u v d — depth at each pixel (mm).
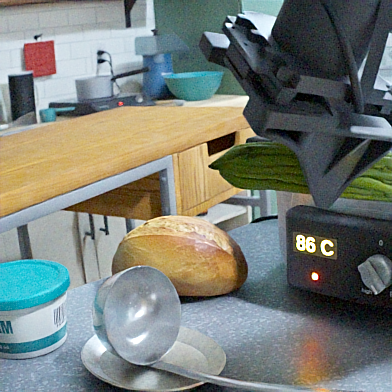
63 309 584
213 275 656
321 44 331
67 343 594
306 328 589
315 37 330
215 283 660
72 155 1203
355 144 367
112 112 1827
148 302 571
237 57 347
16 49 2523
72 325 633
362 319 594
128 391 494
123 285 558
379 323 582
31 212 993
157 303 570
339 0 315
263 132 326
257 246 826
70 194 1069
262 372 518
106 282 524
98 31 2789
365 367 506
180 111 1723
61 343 587
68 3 2657
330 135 370
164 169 1314
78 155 1198
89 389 509
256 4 2653
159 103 2534
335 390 408
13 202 959
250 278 723
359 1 314
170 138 1313
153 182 1367
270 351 553
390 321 583
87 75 2786
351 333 569
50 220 2088
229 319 624
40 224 2063
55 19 2627
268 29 360
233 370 526
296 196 635
